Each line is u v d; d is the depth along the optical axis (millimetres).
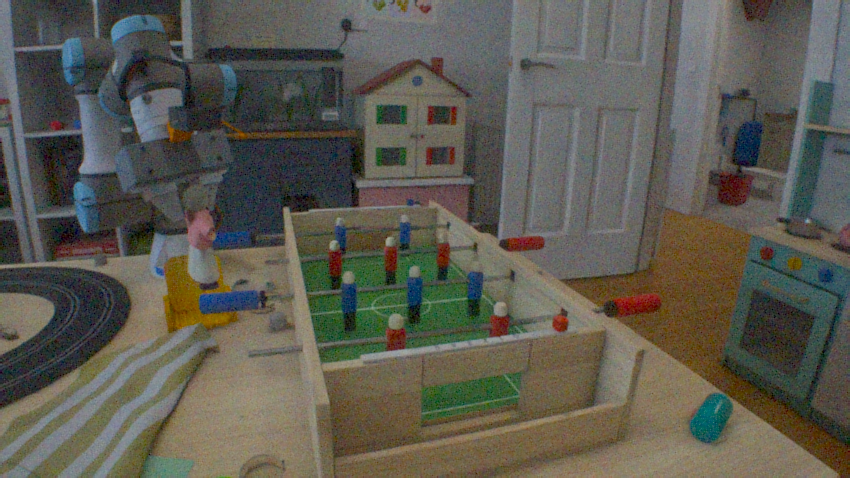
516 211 2233
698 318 2033
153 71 520
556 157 2213
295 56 2074
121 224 799
